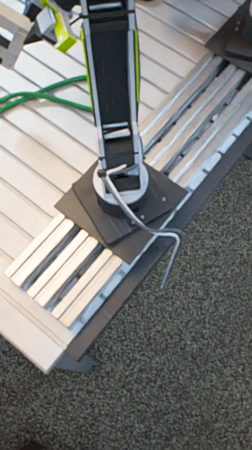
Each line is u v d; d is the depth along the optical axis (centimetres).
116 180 66.7
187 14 100.4
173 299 154.2
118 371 145.0
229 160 85.5
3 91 93.3
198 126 83.6
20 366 145.8
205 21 99.2
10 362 146.3
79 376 144.5
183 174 80.2
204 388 142.9
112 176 68.8
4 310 74.1
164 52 95.7
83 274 76.4
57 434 137.9
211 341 148.6
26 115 89.4
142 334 149.6
